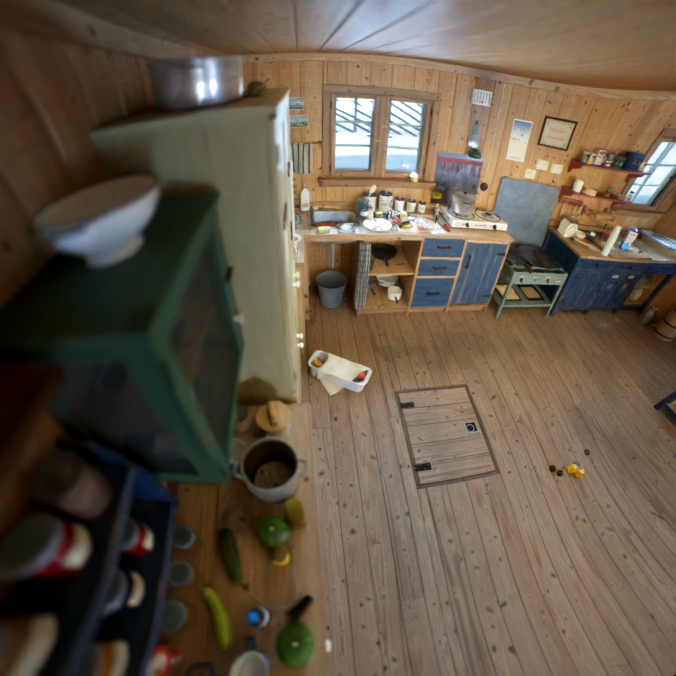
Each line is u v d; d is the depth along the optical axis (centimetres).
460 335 295.7
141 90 85.2
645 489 177.6
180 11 59.0
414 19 66.1
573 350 282.1
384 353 278.5
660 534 158.2
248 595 83.6
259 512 105.2
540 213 295.3
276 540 92.0
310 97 219.3
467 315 316.8
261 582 87.0
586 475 188.4
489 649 124.0
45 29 48.5
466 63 174.9
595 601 136.1
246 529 100.3
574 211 289.9
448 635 128.7
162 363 43.2
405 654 123.7
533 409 234.3
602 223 306.1
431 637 128.5
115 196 57.4
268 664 66.9
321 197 280.6
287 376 132.4
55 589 40.7
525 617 132.3
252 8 59.2
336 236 247.8
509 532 166.6
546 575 145.6
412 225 254.6
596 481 184.3
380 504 186.5
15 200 45.6
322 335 293.1
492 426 225.2
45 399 32.3
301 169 252.1
